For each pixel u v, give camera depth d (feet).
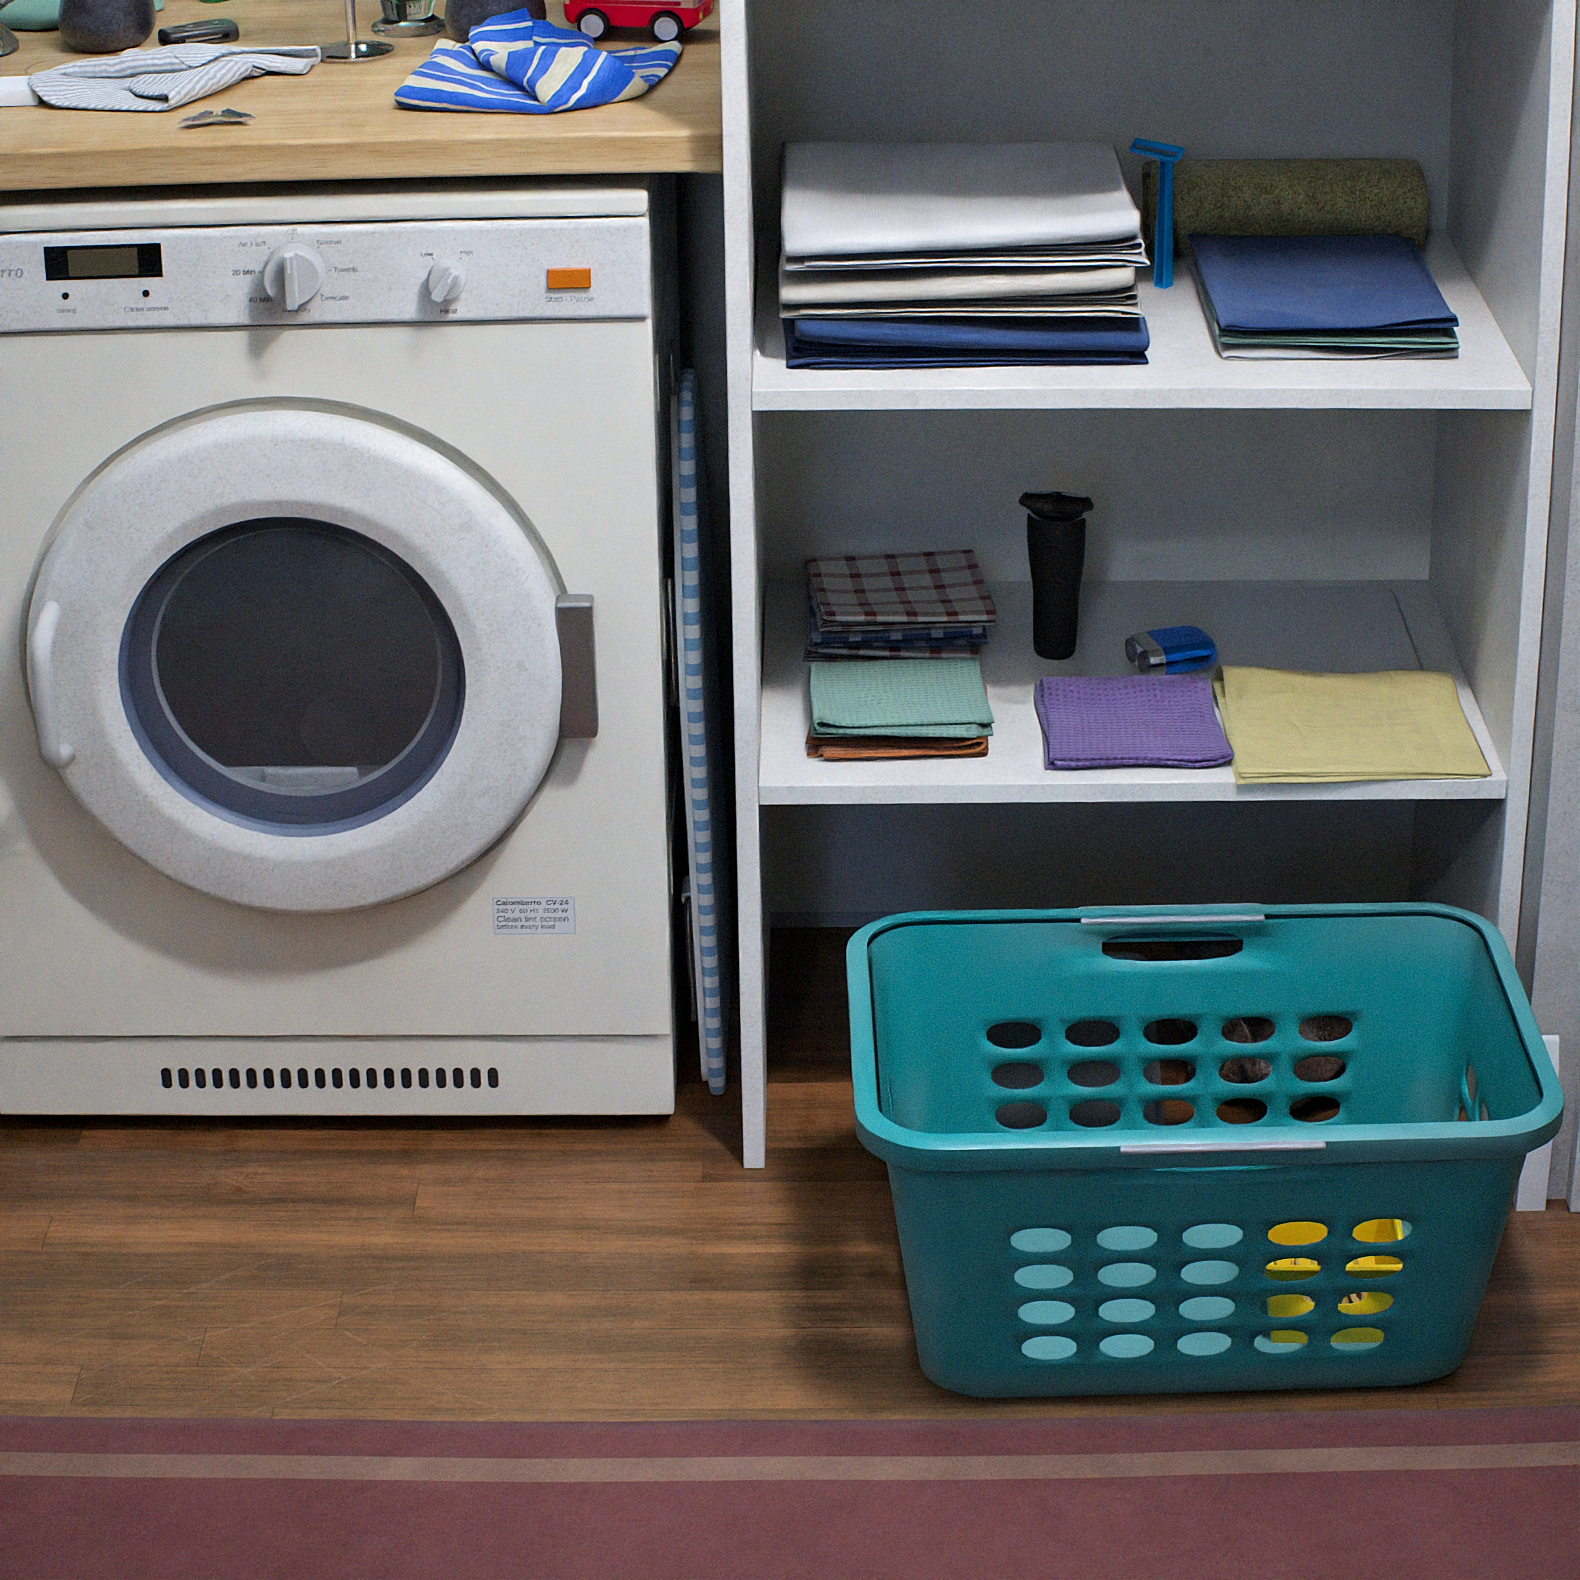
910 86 10.671
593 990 10.506
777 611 11.137
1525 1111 9.206
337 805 10.236
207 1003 10.544
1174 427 11.109
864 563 11.090
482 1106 10.689
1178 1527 8.931
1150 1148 8.909
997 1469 9.158
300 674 11.854
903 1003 10.039
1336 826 11.668
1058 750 10.119
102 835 10.321
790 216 9.724
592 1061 10.619
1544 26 9.190
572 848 10.316
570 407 9.764
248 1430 9.352
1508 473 9.912
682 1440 9.298
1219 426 11.105
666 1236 10.220
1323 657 10.748
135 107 9.718
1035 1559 8.834
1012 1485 9.098
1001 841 11.708
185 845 10.183
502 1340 9.763
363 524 9.776
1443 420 10.965
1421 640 10.872
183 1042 10.616
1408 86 10.637
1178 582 11.300
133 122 9.631
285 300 9.556
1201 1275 9.961
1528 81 9.439
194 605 11.758
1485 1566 8.744
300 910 10.279
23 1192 10.461
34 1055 10.643
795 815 11.680
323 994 10.525
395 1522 9.005
